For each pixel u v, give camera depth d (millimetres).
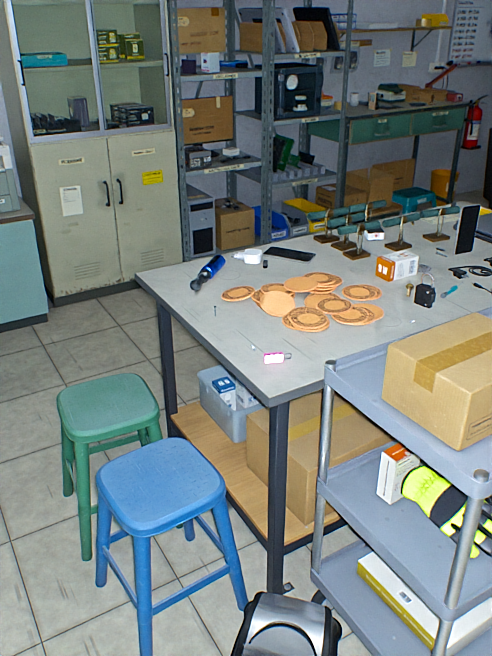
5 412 2521
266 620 1259
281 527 1596
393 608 1516
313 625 1246
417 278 1868
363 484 1472
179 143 3303
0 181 2806
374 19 4137
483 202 5063
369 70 4289
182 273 1913
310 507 1663
